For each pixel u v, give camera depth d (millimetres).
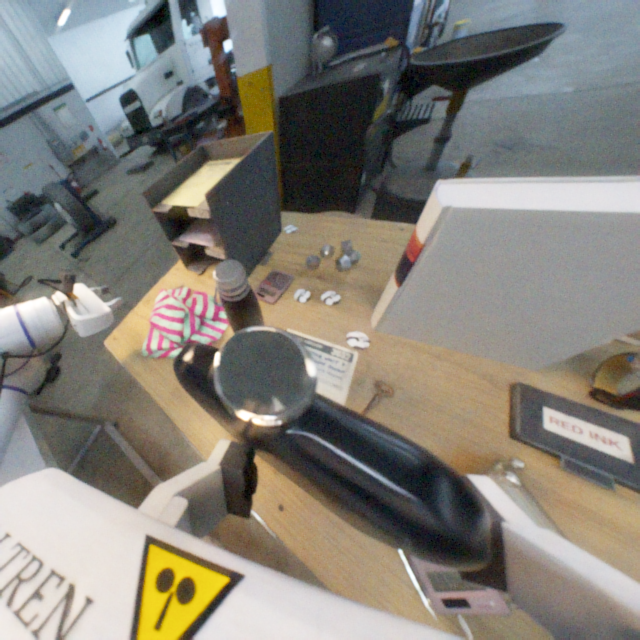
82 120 6997
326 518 274
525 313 226
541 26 595
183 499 59
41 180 6762
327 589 234
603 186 149
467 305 259
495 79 2395
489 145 1750
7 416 371
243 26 1221
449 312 281
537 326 228
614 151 1264
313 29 1583
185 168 583
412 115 1719
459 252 218
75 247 3720
